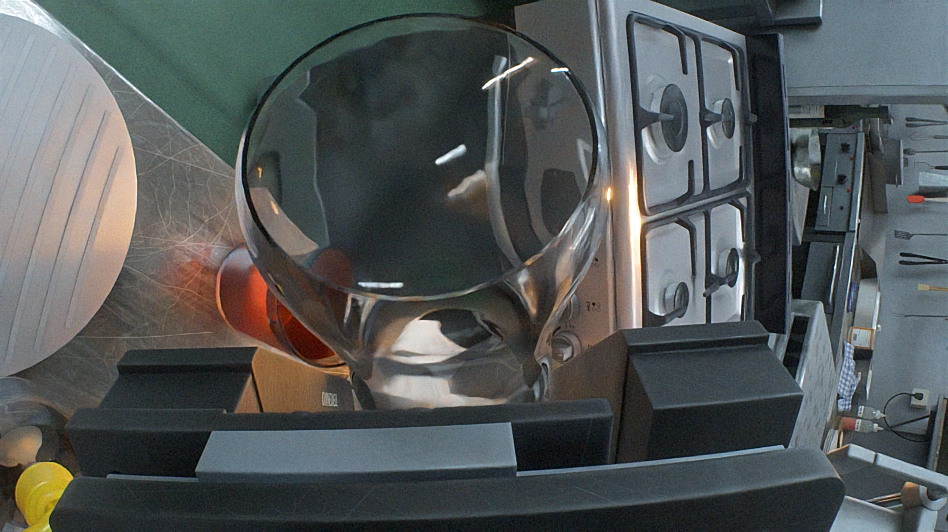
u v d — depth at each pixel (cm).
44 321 32.1
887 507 34.3
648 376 9.5
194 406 9.2
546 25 79.2
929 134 324.7
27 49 29.6
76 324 33.7
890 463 28.5
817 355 160.0
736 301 121.2
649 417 9.0
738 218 118.0
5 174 29.7
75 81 32.2
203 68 126.6
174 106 122.7
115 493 7.0
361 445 7.8
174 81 121.9
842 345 244.2
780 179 115.8
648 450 9.1
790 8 134.9
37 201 31.4
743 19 145.6
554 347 85.6
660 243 91.3
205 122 128.5
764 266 121.8
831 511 7.1
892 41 116.0
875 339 281.0
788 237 117.6
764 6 134.0
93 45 107.5
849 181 269.3
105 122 34.0
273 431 8.1
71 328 33.5
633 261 80.8
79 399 35.4
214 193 41.8
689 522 6.9
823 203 269.0
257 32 135.3
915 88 107.4
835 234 264.3
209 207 41.6
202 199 41.1
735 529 7.0
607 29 74.6
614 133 77.4
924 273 290.6
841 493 6.9
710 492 6.8
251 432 8.1
